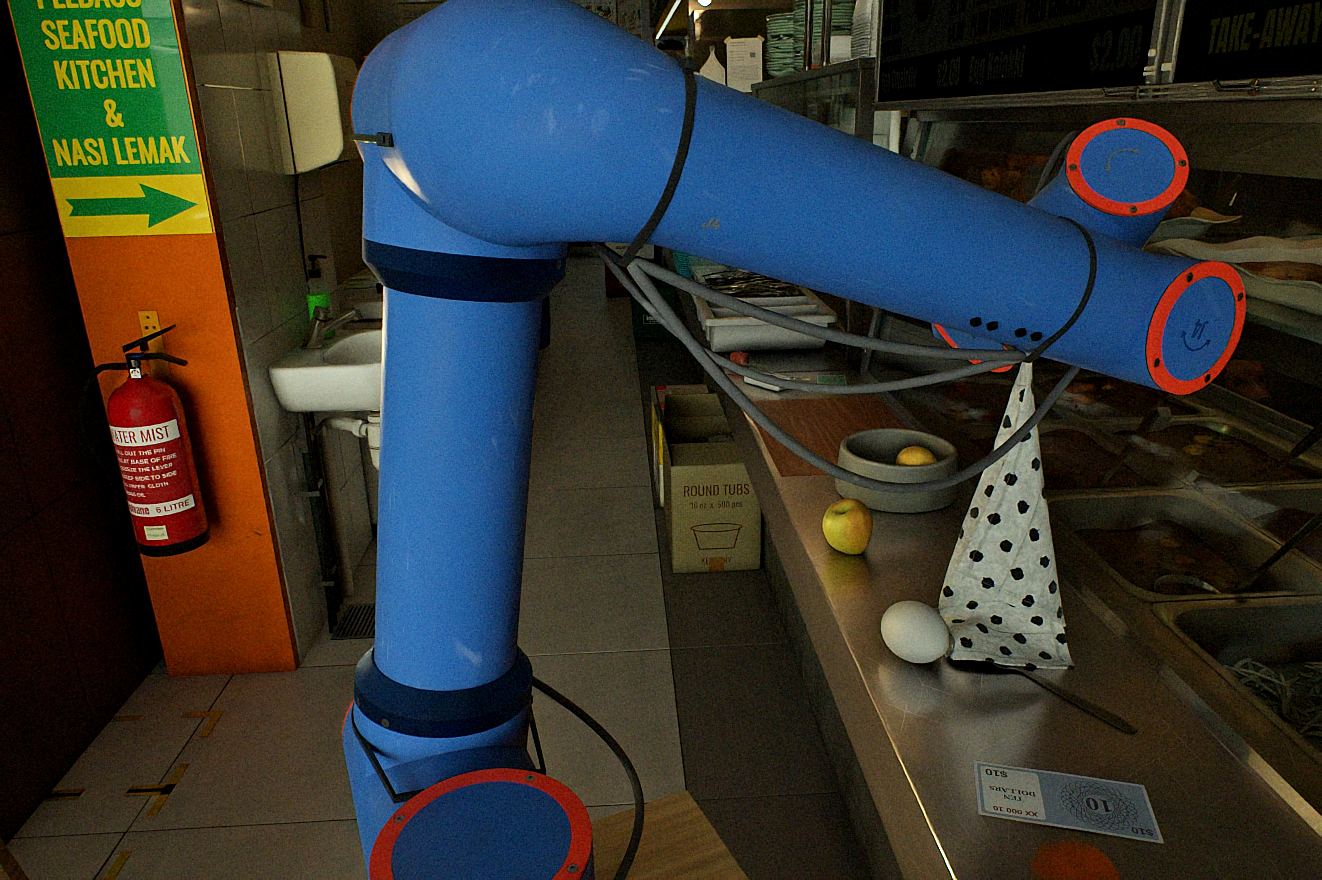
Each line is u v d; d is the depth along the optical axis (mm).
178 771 2096
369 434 2609
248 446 2253
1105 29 987
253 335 2258
